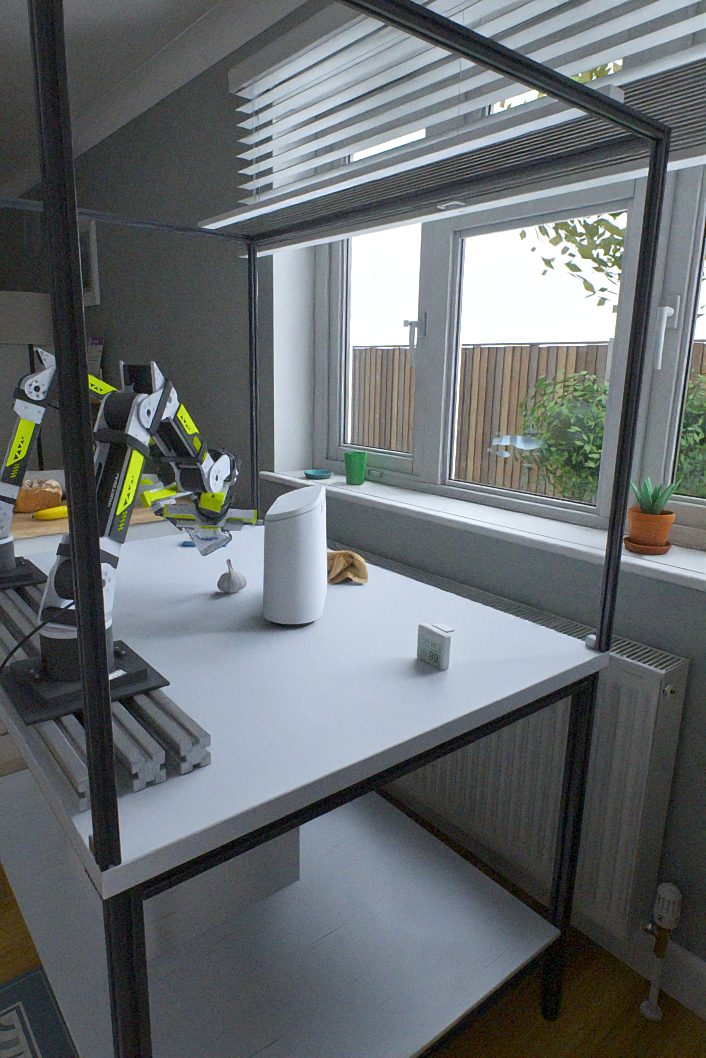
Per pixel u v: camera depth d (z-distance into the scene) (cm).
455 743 98.1
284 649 116.9
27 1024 134.1
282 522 121.3
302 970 121.5
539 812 149.8
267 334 231.0
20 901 135.6
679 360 145.4
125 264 314.5
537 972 148.5
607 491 159.4
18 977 144.3
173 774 80.5
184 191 262.4
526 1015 138.5
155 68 256.3
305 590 124.5
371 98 164.2
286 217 197.7
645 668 125.3
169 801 75.5
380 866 147.4
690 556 139.3
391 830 159.0
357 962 123.4
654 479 152.1
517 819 155.9
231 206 237.9
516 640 123.2
